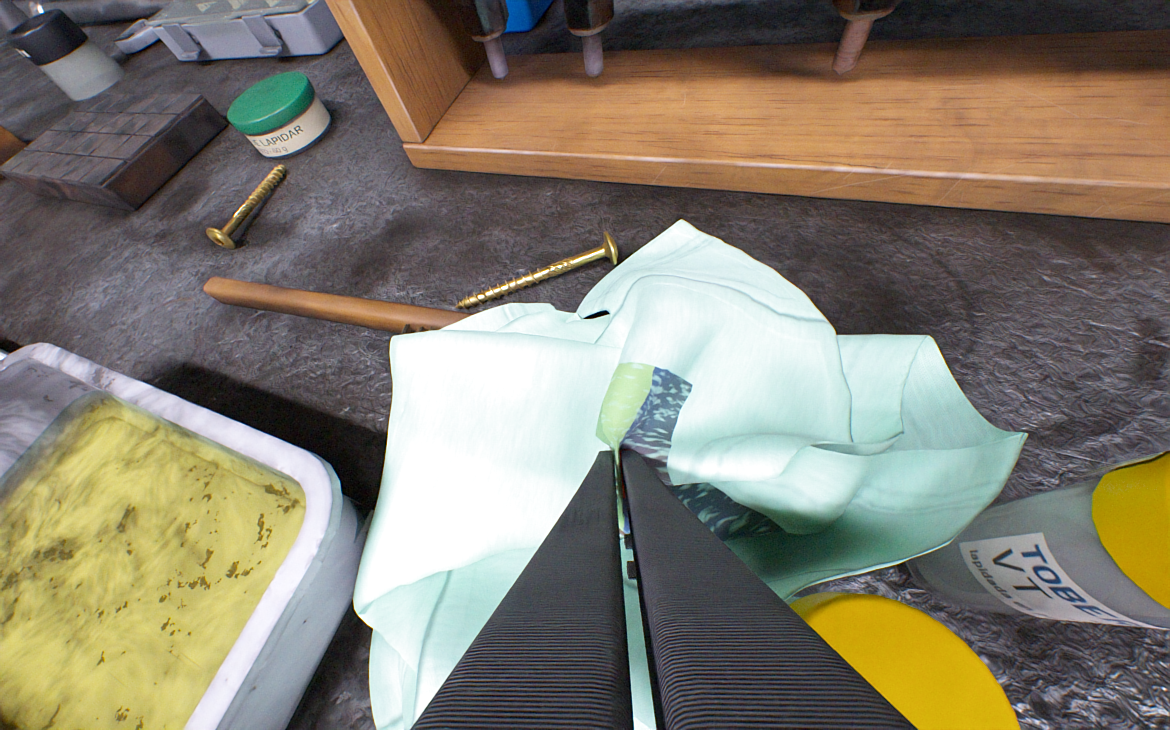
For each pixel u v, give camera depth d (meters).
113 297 0.228
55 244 0.272
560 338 0.129
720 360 0.109
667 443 0.100
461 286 0.177
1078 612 0.066
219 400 0.175
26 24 0.382
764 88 0.177
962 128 0.144
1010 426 0.110
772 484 0.092
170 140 0.277
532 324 0.131
